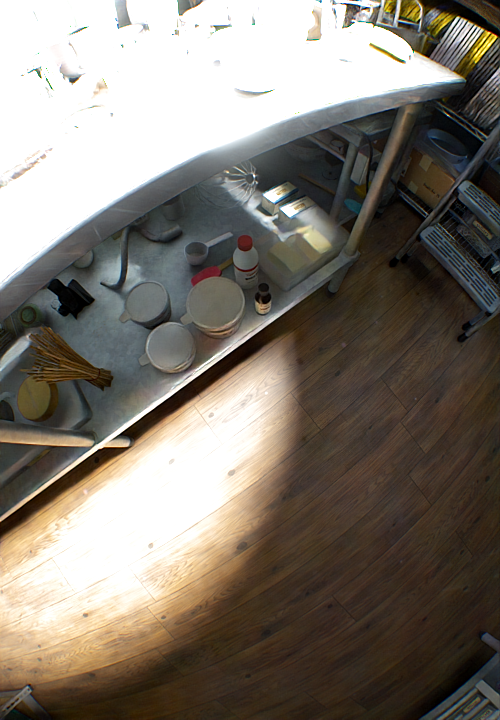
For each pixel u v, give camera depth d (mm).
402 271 1219
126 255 805
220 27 369
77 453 738
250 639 777
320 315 1163
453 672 607
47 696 601
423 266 1226
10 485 704
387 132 699
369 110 283
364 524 907
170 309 844
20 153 210
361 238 809
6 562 858
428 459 964
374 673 674
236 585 857
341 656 724
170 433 1042
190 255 910
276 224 949
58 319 873
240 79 232
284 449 1010
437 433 992
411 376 1069
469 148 1081
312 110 243
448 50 532
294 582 852
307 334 1140
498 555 792
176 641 775
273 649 757
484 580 763
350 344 1121
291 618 802
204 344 825
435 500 910
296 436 1023
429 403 1031
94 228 216
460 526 863
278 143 261
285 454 1005
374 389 1062
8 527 914
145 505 960
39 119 193
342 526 911
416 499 919
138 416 781
